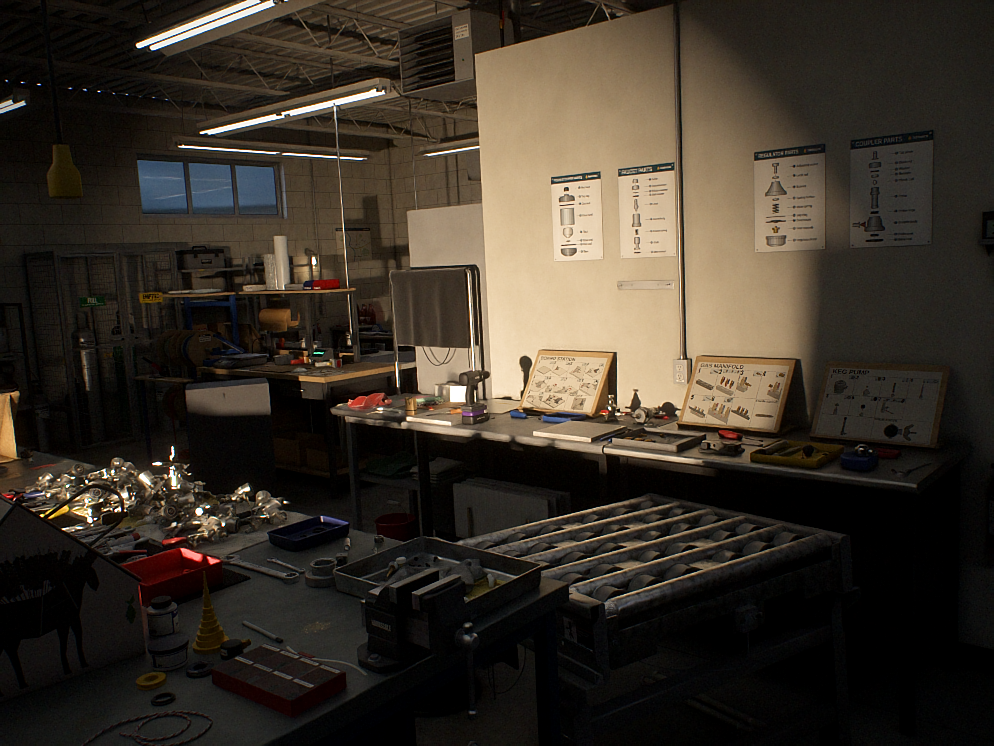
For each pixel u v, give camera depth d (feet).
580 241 14.282
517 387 15.576
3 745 4.808
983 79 10.327
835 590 8.827
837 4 11.262
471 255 15.915
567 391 14.201
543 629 6.693
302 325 37.044
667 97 12.961
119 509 9.300
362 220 39.268
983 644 11.140
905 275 11.155
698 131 12.714
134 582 5.799
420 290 16.305
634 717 7.643
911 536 9.526
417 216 16.673
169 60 26.440
